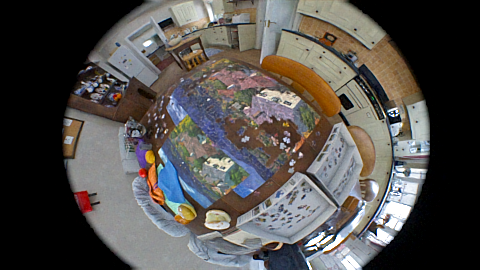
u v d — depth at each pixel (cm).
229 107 28.4
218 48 151.1
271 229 20.2
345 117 94.4
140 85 64.7
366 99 35.9
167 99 30.8
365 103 40.8
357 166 21.8
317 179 20.7
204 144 26.5
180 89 31.2
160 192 21.2
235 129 27.4
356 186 20.6
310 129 26.8
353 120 78.4
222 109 28.4
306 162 25.2
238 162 25.6
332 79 69.3
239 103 28.6
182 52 139.6
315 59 62.3
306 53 62.9
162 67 157.9
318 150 25.7
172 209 21.7
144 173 22.0
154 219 13.0
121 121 37.7
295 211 21.7
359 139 20.1
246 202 23.5
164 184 22.0
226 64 33.2
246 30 74.5
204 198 23.6
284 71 29.6
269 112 27.9
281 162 25.3
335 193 21.6
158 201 20.3
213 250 14.0
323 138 26.3
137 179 20.5
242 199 23.7
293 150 25.8
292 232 19.0
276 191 23.7
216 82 30.7
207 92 29.9
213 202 23.3
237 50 142.6
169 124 28.4
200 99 29.4
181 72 133.4
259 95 29.1
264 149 26.2
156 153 26.5
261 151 25.9
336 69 49.8
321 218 17.7
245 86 29.9
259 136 26.7
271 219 21.5
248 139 26.6
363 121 58.6
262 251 15.5
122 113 34.7
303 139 26.2
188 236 29.1
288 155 25.6
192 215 18.5
